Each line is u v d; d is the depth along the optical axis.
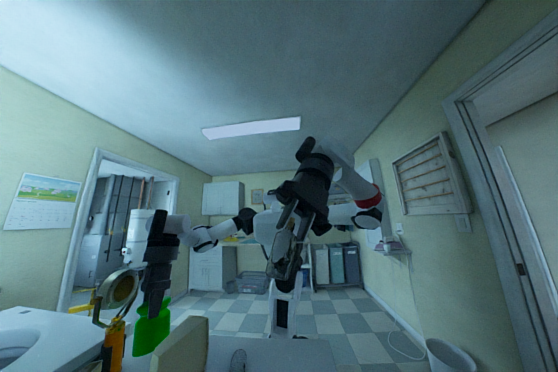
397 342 1.086
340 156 0.321
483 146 0.671
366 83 1.031
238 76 0.948
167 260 0.362
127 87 0.932
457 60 0.718
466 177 0.737
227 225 0.715
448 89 0.786
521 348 0.514
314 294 2.024
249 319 1.521
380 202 0.375
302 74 0.959
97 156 1.148
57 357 0.288
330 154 0.327
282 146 2.024
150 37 0.673
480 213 0.678
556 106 1.062
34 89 0.815
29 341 0.358
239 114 1.333
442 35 0.707
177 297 1.901
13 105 0.739
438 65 0.825
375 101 1.211
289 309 0.612
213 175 3.115
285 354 0.324
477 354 0.674
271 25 0.674
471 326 0.710
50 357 0.287
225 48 0.766
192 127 1.459
